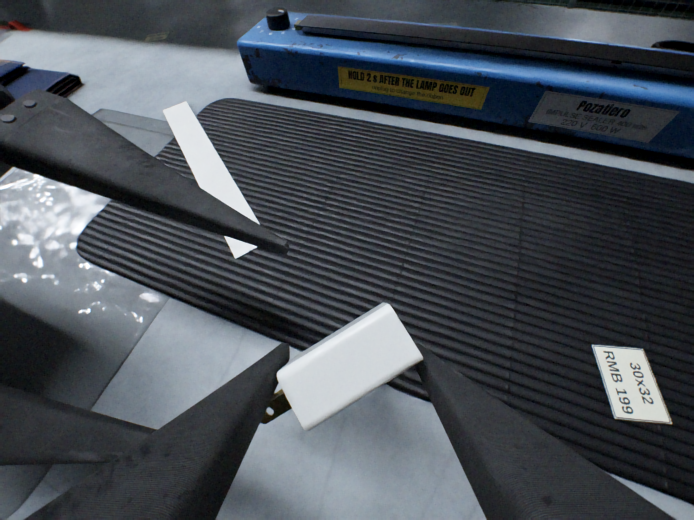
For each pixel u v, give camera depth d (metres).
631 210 0.215
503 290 0.188
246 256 0.215
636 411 0.147
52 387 0.176
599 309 0.177
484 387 0.159
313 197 0.242
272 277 0.204
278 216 0.233
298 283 0.200
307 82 0.309
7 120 0.107
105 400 0.171
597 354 0.163
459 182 0.241
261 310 0.192
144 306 0.202
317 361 0.095
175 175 0.120
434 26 0.268
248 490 0.144
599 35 0.367
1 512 0.144
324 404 0.093
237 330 0.189
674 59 0.216
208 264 0.213
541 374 0.160
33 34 0.504
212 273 0.209
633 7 1.501
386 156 0.263
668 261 0.191
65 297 0.210
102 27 0.493
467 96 0.260
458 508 0.136
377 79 0.277
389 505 0.138
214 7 0.503
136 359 0.183
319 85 0.307
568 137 0.267
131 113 0.337
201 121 0.311
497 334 0.174
